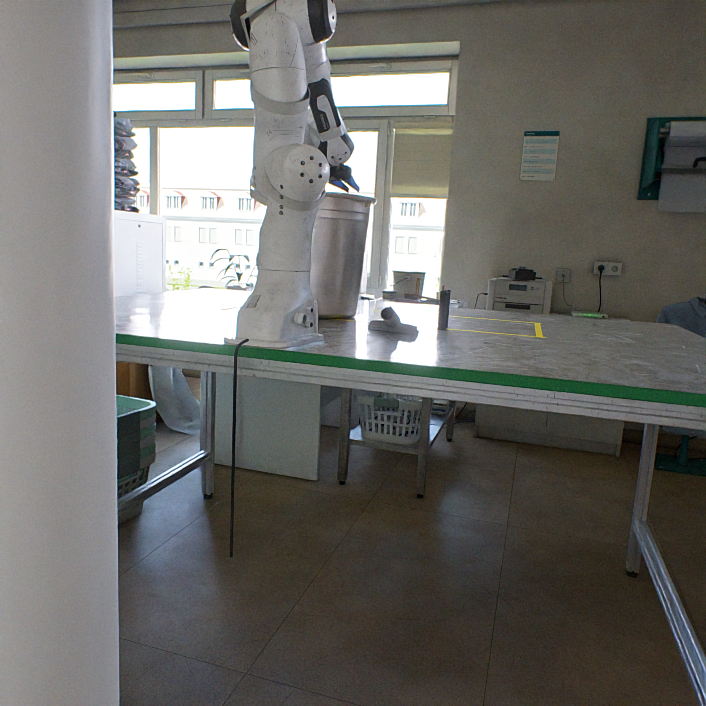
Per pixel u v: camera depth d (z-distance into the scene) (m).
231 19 1.224
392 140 4.300
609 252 3.719
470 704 1.504
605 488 3.005
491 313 2.085
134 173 4.237
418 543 2.329
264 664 1.609
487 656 1.689
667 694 1.577
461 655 1.688
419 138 4.228
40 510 0.099
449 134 4.164
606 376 1.022
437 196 4.233
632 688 1.592
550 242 3.814
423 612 1.881
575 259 3.783
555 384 0.982
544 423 3.587
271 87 1.148
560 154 3.726
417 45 3.931
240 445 2.993
